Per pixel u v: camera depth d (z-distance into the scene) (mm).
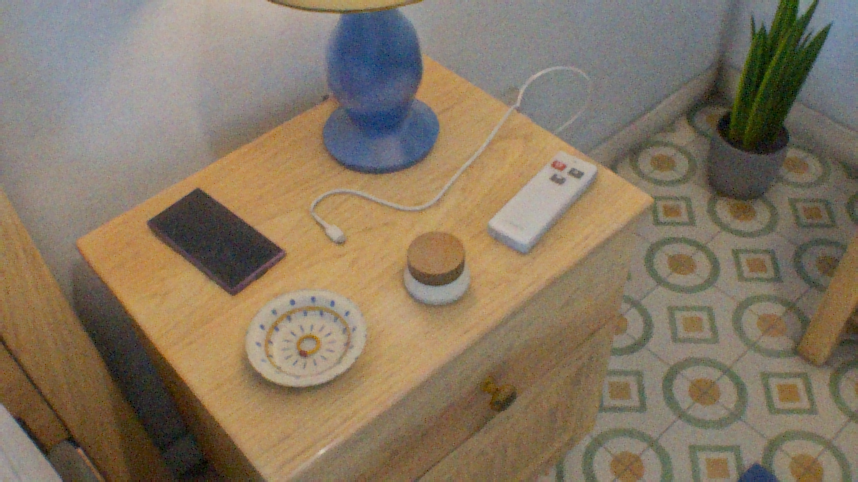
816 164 1738
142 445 1124
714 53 1824
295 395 738
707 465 1291
